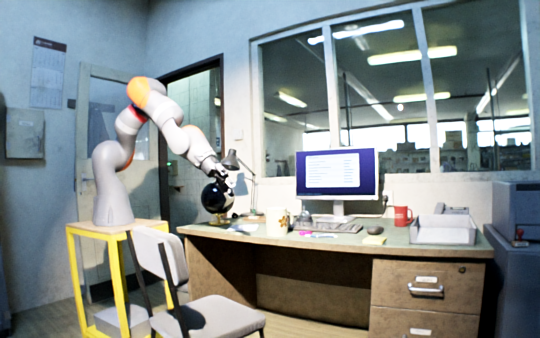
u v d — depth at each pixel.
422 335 0.943
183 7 2.612
